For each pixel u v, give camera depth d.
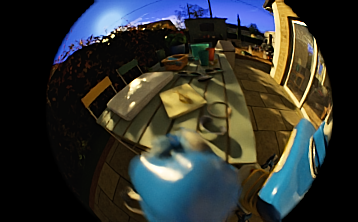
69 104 0.485
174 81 0.449
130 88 0.407
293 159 0.066
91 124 0.938
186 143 0.069
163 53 0.632
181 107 0.283
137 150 0.927
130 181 0.635
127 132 0.250
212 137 0.194
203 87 0.373
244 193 0.320
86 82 0.803
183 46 0.746
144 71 0.597
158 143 0.097
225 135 0.209
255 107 1.172
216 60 0.532
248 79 1.805
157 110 0.307
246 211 0.206
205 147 0.055
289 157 0.080
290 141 0.119
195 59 0.677
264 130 0.879
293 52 0.714
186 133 0.088
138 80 0.466
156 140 0.100
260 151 0.716
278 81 1.596
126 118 0.277
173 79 0.468
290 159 0.073
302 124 0.101
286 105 1.063
